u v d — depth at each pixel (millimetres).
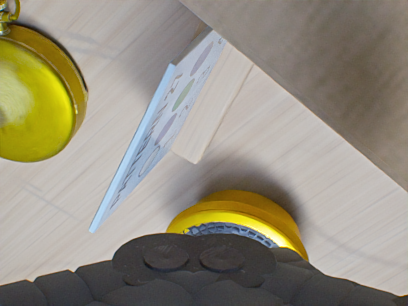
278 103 318
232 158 336
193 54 259
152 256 162
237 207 322
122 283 157
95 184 362
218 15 179
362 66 176
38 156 342
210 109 312
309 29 175
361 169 323
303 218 341
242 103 322
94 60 331
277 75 183
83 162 358
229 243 167
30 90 326
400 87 176
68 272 160
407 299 154
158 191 355
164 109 270
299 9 173
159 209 359
